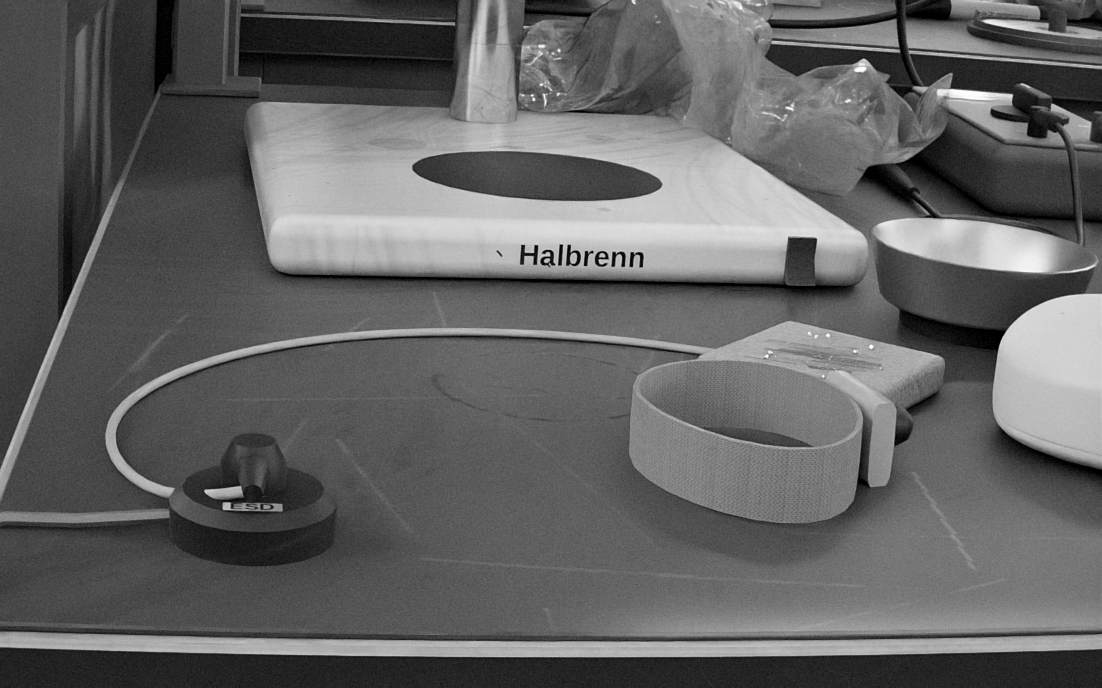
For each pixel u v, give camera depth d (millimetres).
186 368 519
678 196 709
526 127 841
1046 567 425
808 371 526
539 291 641
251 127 815
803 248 662
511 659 369
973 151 856
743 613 389
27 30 729
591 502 447
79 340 546
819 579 410
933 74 1242
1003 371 506
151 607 370
